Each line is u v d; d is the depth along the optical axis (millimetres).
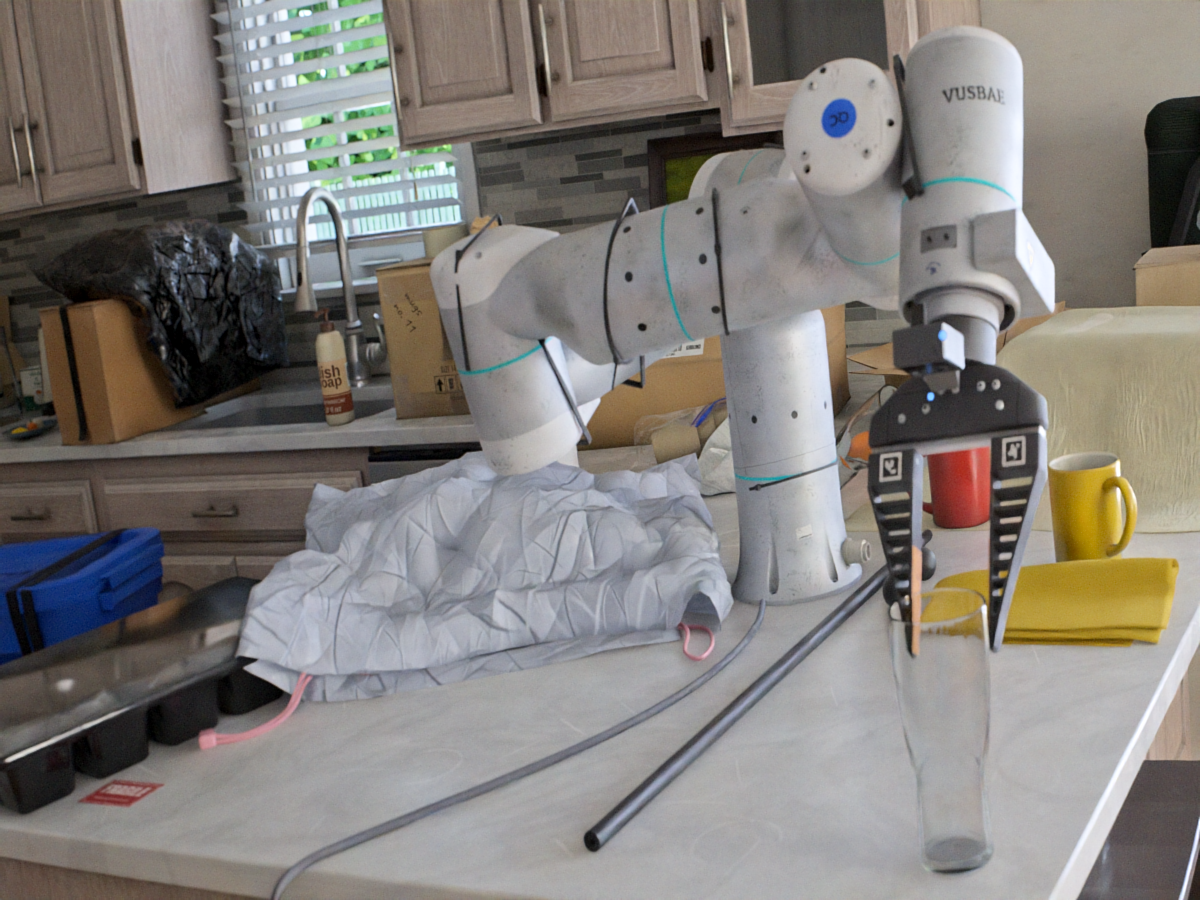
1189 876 1748
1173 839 1825
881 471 1170
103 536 3037
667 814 1259
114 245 3504
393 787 1370
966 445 1157
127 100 3607
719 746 1382
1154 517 1909
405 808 1324
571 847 1220
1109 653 1492
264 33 3752
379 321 3873
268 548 3390
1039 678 1452
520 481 1930
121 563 2878
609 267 1319
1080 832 1151
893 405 1174
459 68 3230
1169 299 2444
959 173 1159
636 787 1274
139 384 3504
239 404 3884
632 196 3532
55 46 3631
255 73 3762
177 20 3720
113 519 3526
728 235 1302
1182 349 2059
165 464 3448
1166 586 1611
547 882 1166
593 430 2683
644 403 2660
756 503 1744
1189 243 2888
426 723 1515
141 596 2968
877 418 1179
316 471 3285
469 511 1754
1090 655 1493
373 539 1747
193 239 3587
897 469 1165
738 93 3020
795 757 1341
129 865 1313
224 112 3884
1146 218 3140
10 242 4300
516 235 1359
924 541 1886
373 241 3740
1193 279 2425
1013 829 1168
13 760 1357
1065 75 3127
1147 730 1346
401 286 3166
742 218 1303
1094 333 2141
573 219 3601
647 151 3458
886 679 1494
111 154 3651
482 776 1374
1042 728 1341
